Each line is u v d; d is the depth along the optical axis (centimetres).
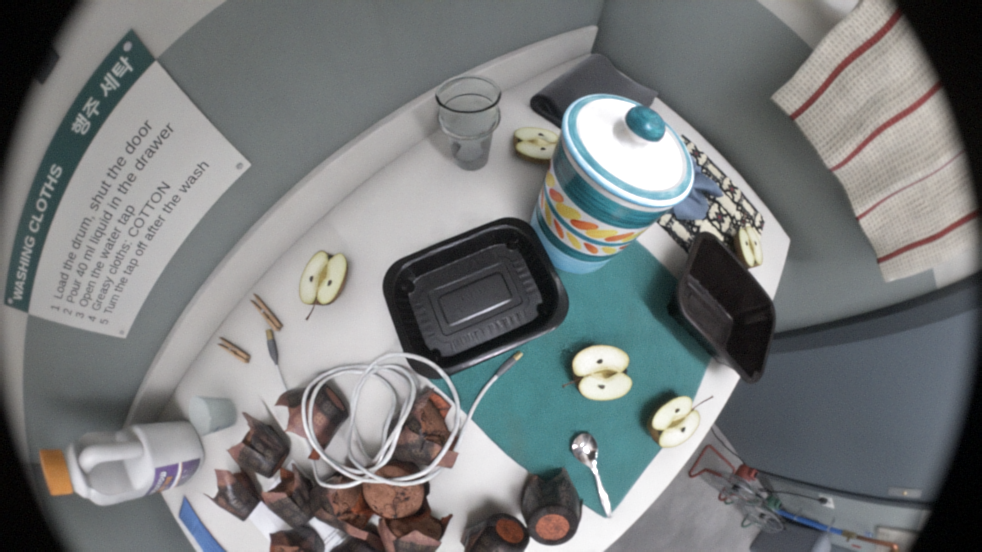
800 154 27.4
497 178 37.8
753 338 28.6
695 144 41.9
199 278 25.2
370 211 36.3
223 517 23.4
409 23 22.7
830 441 41.3
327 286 30.4
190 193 17.9
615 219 20.8
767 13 15.5
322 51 19.1
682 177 18.4
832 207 26.1
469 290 33.4
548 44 38.2
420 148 39.1
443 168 38.1
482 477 28.2
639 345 32.3
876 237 15.5
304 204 31.5
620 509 26.9
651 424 27.1
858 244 23.1
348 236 35.3
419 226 35.7
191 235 21.0
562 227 26.3
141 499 17.5
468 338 32.0
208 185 19.3
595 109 20.1
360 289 33.5
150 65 6.7
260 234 28.7
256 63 15.0
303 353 31.2
